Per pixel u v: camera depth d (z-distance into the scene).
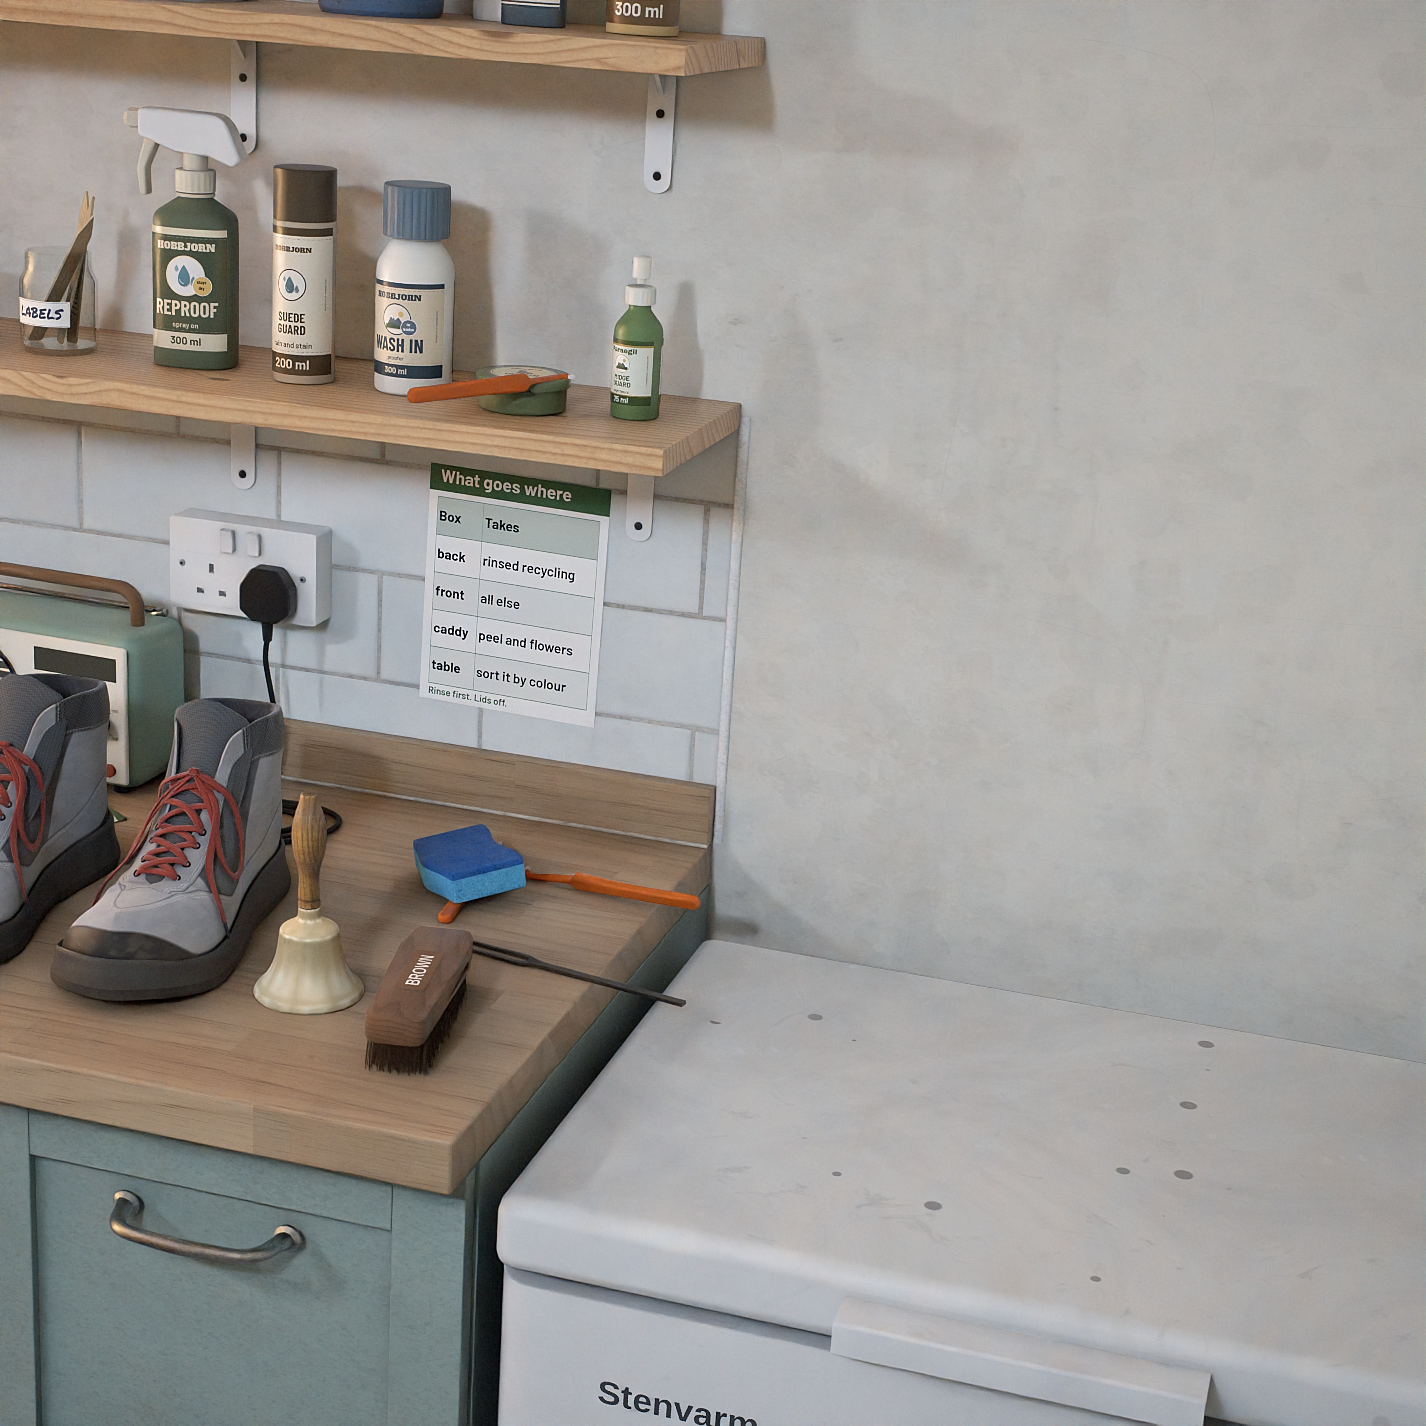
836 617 2.111
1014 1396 1.606
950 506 2.055
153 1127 1.705
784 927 2.209
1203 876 2.083
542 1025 1.821
